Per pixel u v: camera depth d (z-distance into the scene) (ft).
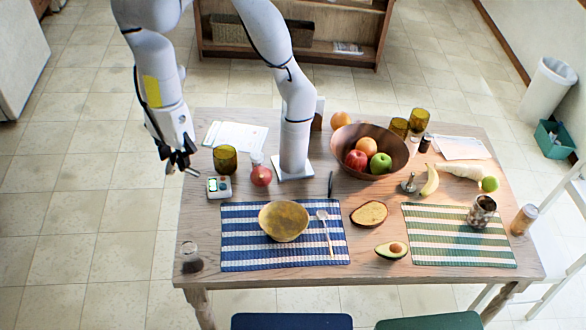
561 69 9.687
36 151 6.728
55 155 6.780
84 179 6.687
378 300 6.899
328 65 9.761
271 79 9.023
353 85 9.554
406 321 5.080
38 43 7.274
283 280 3.865
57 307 5.589
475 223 4.602
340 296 6.773
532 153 9.904
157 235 6.518
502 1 12.256
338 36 9.480
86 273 5.933
